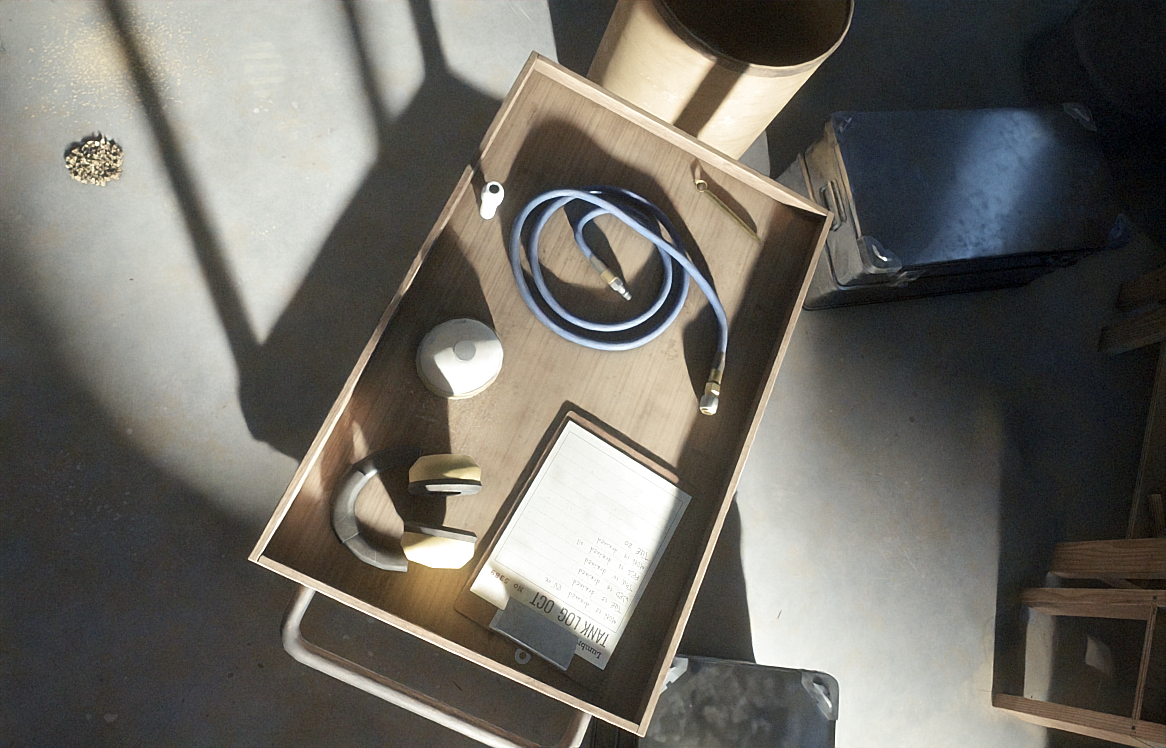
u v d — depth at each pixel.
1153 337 2.264
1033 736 2.069
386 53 2.114
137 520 1.704
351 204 1.989
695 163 1.346
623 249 1.274
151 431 1.753
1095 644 2.179
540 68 1.308
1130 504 2.322
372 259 1.968
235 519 1.750
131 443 1.738
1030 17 2.723
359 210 1.990
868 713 1.980
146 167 1.892
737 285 1.307
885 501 2.135
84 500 1.689
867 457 2.155
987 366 2.322
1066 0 2.786
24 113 1.856
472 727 1.047
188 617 1.681
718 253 1.313
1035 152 2.103
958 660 2.072
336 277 1.935
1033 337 2.388
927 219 1.962
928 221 1.961
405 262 1.985
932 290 2.272
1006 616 2.137
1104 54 2.368
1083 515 2.274
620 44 1.759
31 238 1.793
